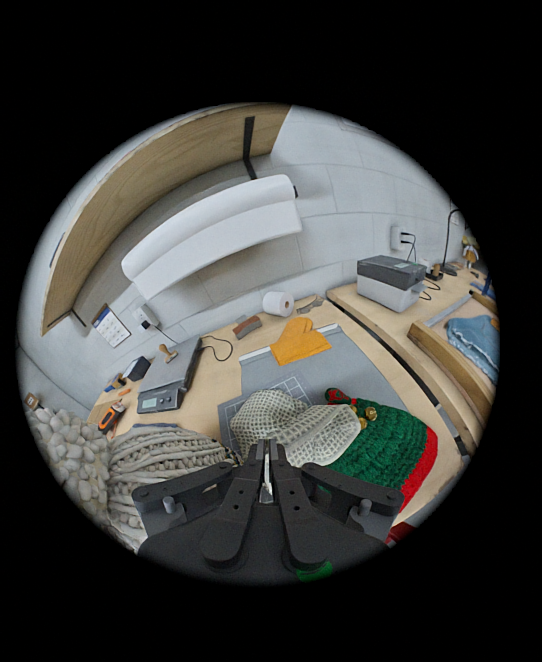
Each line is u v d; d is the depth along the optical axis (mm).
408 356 204
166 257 253
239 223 234
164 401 329
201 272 432
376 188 212
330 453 136
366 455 114
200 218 207
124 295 412
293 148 158
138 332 544
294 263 450
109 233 206
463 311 137
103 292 369
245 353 404
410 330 209
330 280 503
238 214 219
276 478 52
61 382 724
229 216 219
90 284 321
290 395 254
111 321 465
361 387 209
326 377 256
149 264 251
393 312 298
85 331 452
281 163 203
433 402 328
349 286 494
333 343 311
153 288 296
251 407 228
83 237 124
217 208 199
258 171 223
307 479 52
